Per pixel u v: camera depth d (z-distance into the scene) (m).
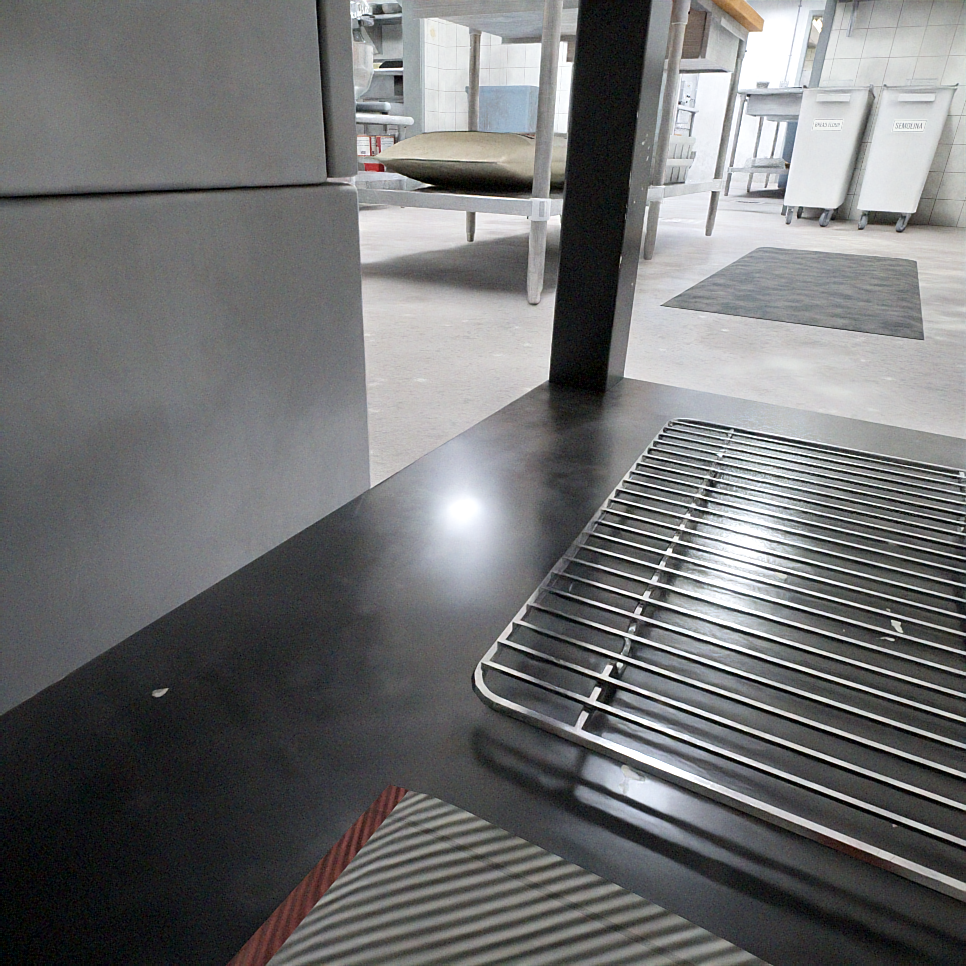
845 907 0.175
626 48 0.440
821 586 0.305
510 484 0.388
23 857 0.181
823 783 0.209
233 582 0.295
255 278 0.377
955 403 1.133
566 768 0.211
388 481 0.388
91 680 0.240
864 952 0.165
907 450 0.450
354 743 0.218
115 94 0.288
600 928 0.126
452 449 0.431
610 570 0.279
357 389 0.481
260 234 0.373
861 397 1.148
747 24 2.812
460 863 0.137
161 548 0.367
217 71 0.327
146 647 0.256
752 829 0.194
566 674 0.249
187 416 0.360
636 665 0.229
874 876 0.182
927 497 0.349
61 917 0.167
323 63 0.385
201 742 0.217
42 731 0.219
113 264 0.305
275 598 0.286
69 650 0.333
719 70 2.877
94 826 0.189
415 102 5.221
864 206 3.739
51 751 0.212
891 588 0.305
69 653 0.334
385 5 6.643
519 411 0.496
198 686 0.239
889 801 0.204
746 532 0.311
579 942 0.124
